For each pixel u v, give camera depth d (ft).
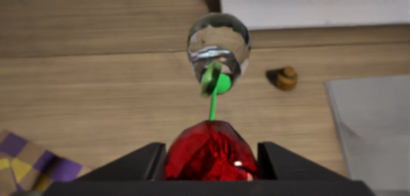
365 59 1.953
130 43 2.026
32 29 2.082
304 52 1.979
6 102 1.867
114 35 2.053
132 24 2.087
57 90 1.895
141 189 0.254
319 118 1.799
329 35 2.030
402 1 2.013
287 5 2.011
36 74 1.942
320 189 0.250
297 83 1.892
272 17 2.012
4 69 1.959
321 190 0.248
